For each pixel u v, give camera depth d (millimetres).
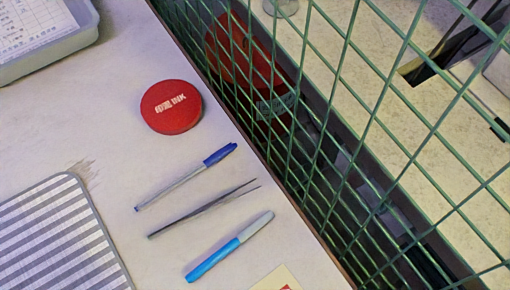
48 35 678
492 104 645
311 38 710
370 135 630
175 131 591
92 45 674
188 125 593
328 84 670
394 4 738
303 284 513
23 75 645
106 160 588
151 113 598
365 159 637
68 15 695
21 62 620
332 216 1354
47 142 602
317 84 670
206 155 588
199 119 613
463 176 600
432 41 702
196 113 597
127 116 617
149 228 546
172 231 544
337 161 878
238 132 603
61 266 523
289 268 521
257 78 1164
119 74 649
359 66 684
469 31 732
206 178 574
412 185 596
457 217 575
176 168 581
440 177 600
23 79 649
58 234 541
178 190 567
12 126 614
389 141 625
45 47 617
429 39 704
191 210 555
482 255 553
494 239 561
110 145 598
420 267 1166
